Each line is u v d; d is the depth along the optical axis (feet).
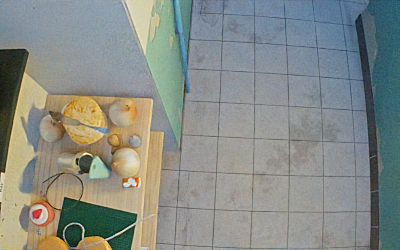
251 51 6.784
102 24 2.164
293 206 5.915
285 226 5.816
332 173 6.075
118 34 2.289
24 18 2.070
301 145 6.232
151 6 2.695
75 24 2.162
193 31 6.922
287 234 5.774
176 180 6.067
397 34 5.143
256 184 6.037
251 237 5.770
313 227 5.799
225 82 6.594
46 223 2.928
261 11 7.061
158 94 3.410
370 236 5.705
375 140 5.923
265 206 5.923
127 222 3.082
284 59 6.733
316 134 6.289
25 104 3.015
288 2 7.135
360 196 5.940
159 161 4.678
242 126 6.343
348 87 6.560
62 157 3.044
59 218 3.092
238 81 6.599
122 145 3.301
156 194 4.549
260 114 6.407
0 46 2.453
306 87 6.560
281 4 7.118
